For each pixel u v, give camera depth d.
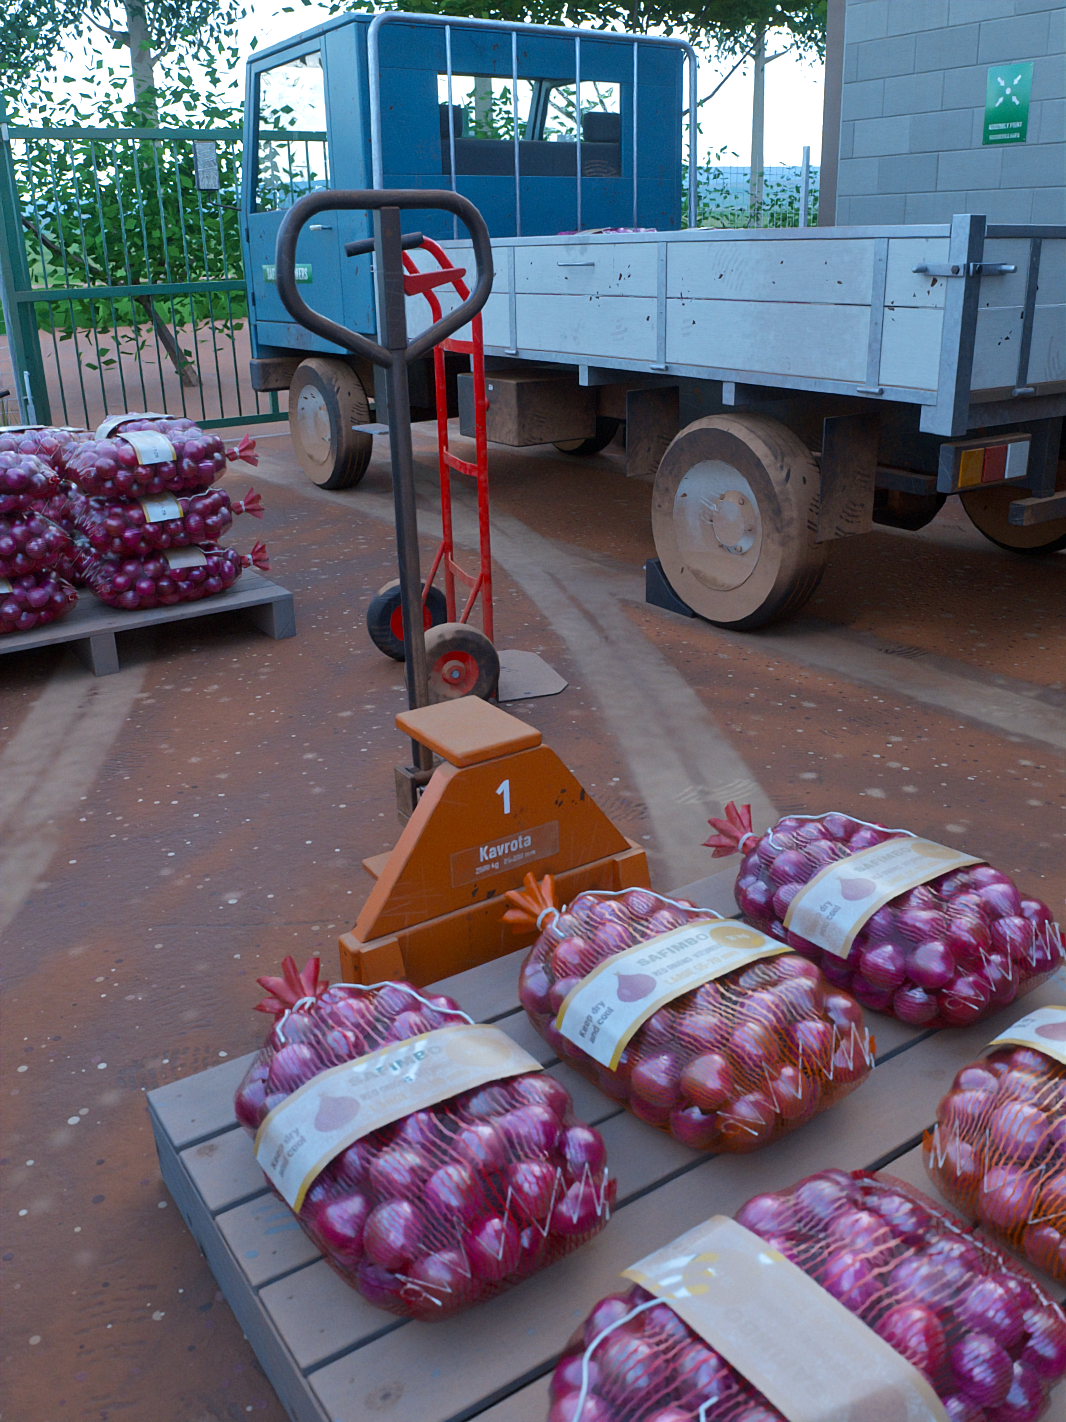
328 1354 1.124
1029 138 5.625
